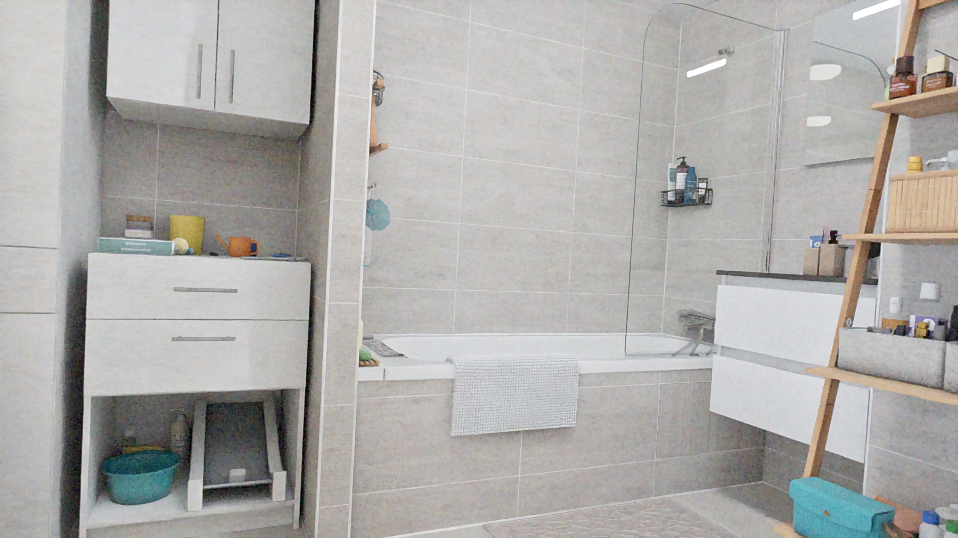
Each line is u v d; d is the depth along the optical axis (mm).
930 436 1500
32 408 1555
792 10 2546
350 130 1724
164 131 2193
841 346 1465
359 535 1860
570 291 2956
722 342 2240
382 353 2090
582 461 2195
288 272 1860
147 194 2181
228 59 1940
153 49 1852
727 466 2501
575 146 2926
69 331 1721
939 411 1484
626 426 2271
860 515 1280
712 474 2468
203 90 1915
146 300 1703
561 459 2157
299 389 1919
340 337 1742
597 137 2977
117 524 1718
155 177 2189
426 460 1941
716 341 2267
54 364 1577
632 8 3025
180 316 1741
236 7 1942
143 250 1759
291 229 2395
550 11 2832
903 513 1506
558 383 2102
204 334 1770
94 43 1896
